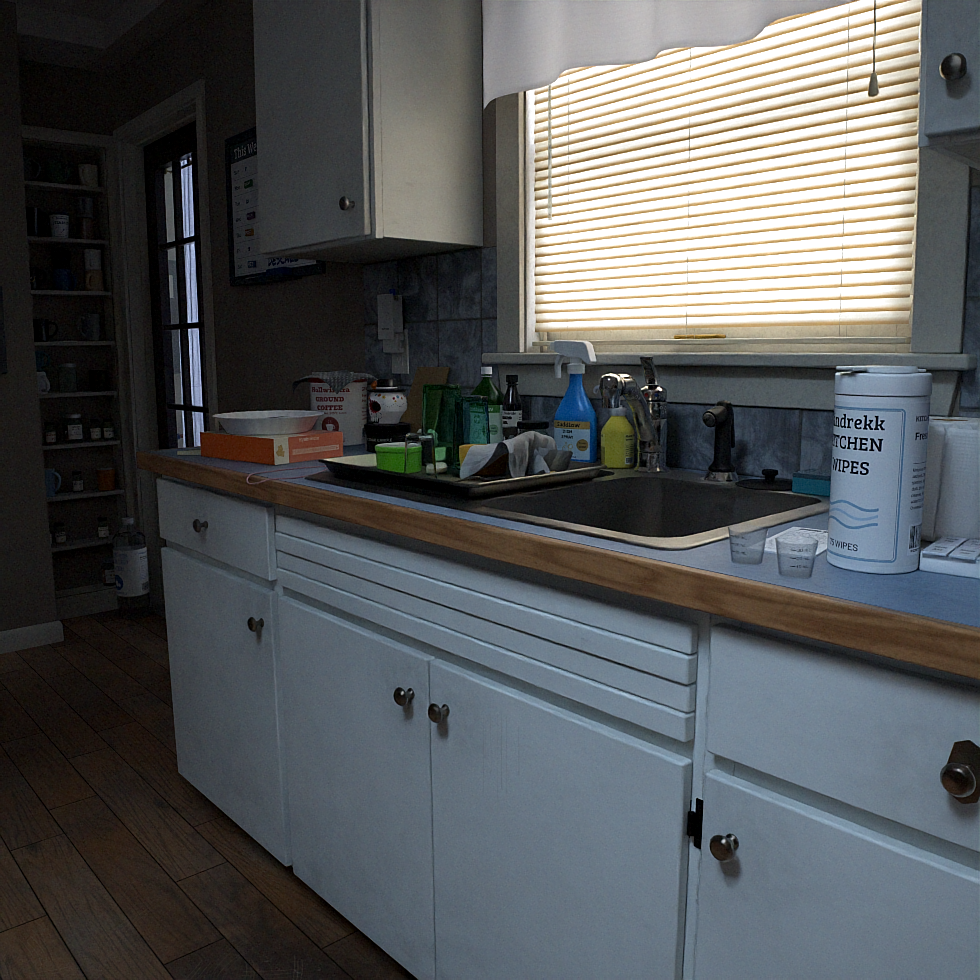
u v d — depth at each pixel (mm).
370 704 1421
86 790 2261
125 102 3547
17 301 3226
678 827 966
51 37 3188
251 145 2762
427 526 1211
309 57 1897
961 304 1244
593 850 1071
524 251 1921
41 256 3641
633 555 960
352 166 1818
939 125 958
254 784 1799
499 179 1930
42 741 2550
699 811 963
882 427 845
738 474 1570
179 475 1848
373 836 1462
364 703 1434
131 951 1634
